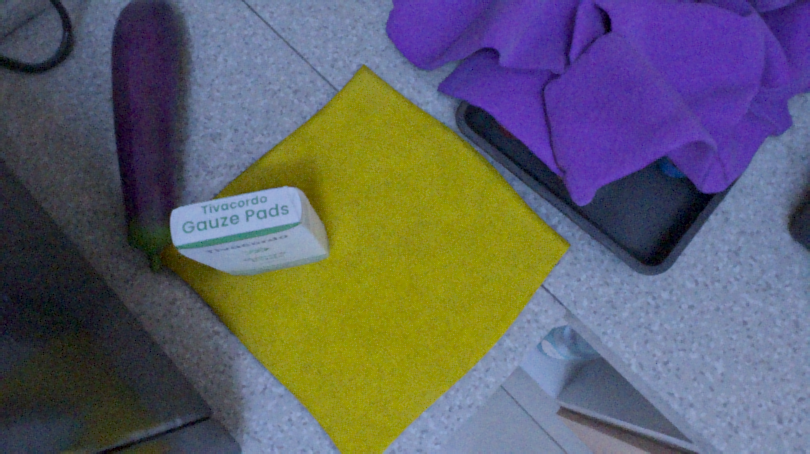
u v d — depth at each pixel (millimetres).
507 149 397
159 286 372
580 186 336
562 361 1130
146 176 353
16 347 216
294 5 434
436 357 356
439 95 412
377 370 354
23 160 397
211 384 354
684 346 361
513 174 375
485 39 356
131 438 235
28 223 327
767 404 352
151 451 240
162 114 366
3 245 277
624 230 380
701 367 358
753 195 390
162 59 375
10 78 415
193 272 371
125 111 358
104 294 336
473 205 384
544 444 1177
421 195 388
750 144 369
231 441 322
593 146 337
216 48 423
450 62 420
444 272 373
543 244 377
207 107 409
